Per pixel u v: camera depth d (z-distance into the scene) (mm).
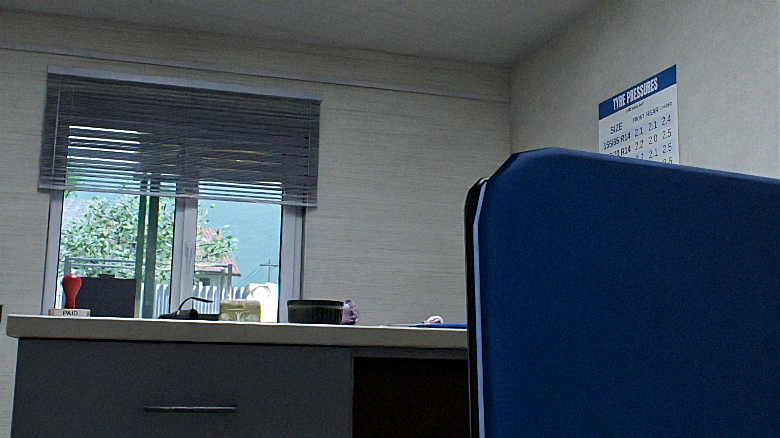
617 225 422
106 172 4343
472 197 440
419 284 4754
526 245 400
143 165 4393
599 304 407
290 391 1479
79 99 4352
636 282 417
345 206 4701
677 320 422
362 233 4706
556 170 416
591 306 405
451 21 4425
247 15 4402
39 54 4378
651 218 432
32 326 1369
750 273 450
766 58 3058
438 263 4800
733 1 3244
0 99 4298
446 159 4900
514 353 388
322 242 4639
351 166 4742
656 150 3643
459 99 4973
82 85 4385
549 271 401
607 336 405
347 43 4758
